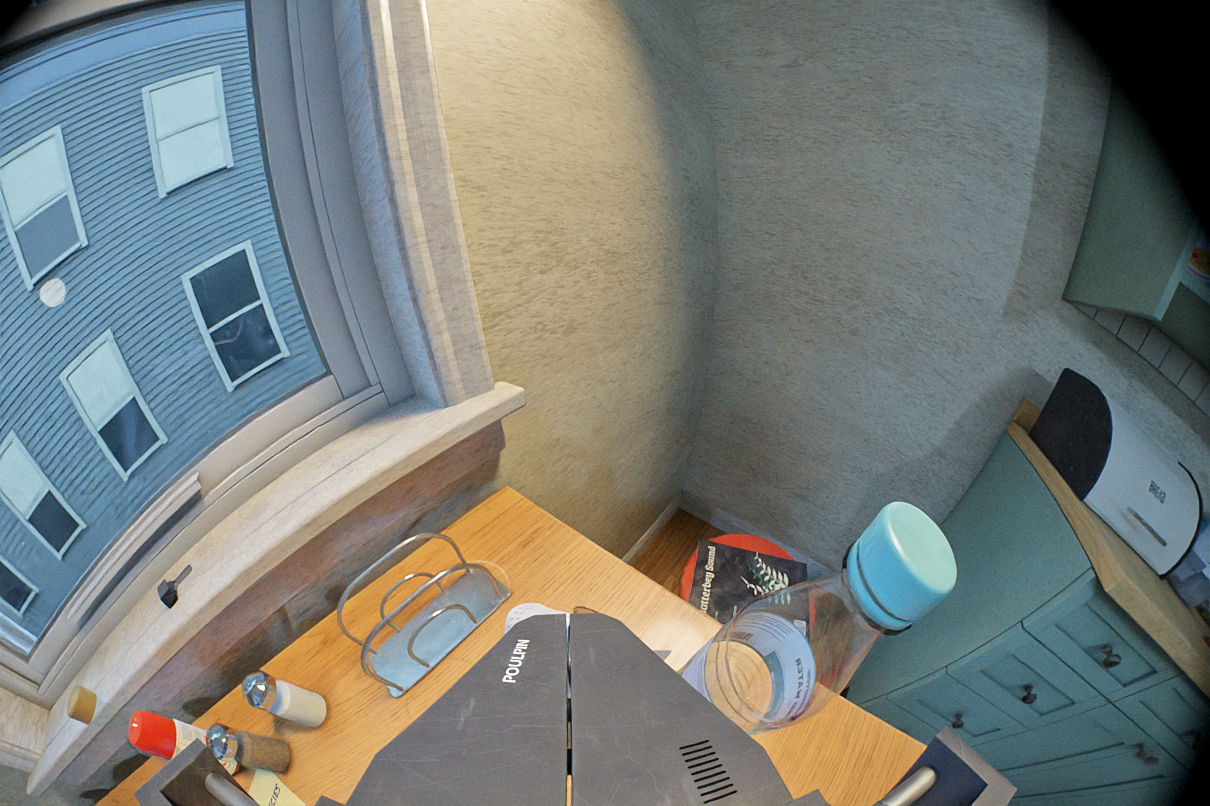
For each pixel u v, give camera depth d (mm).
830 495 730
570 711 57
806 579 496
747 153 342
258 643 236
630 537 992
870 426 533
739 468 972
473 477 393
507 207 238
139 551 144
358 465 256
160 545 164
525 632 81
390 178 149
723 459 1006
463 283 245
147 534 144
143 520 146
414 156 144
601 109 203
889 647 432
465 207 212
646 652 68
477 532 342
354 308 253
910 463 461
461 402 318
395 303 257
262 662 244
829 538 790
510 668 65
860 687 459
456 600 276
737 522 1087
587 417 514
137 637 106
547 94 159
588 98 183
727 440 953
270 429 250
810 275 461
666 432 817
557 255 314
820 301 482
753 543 595
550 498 543
